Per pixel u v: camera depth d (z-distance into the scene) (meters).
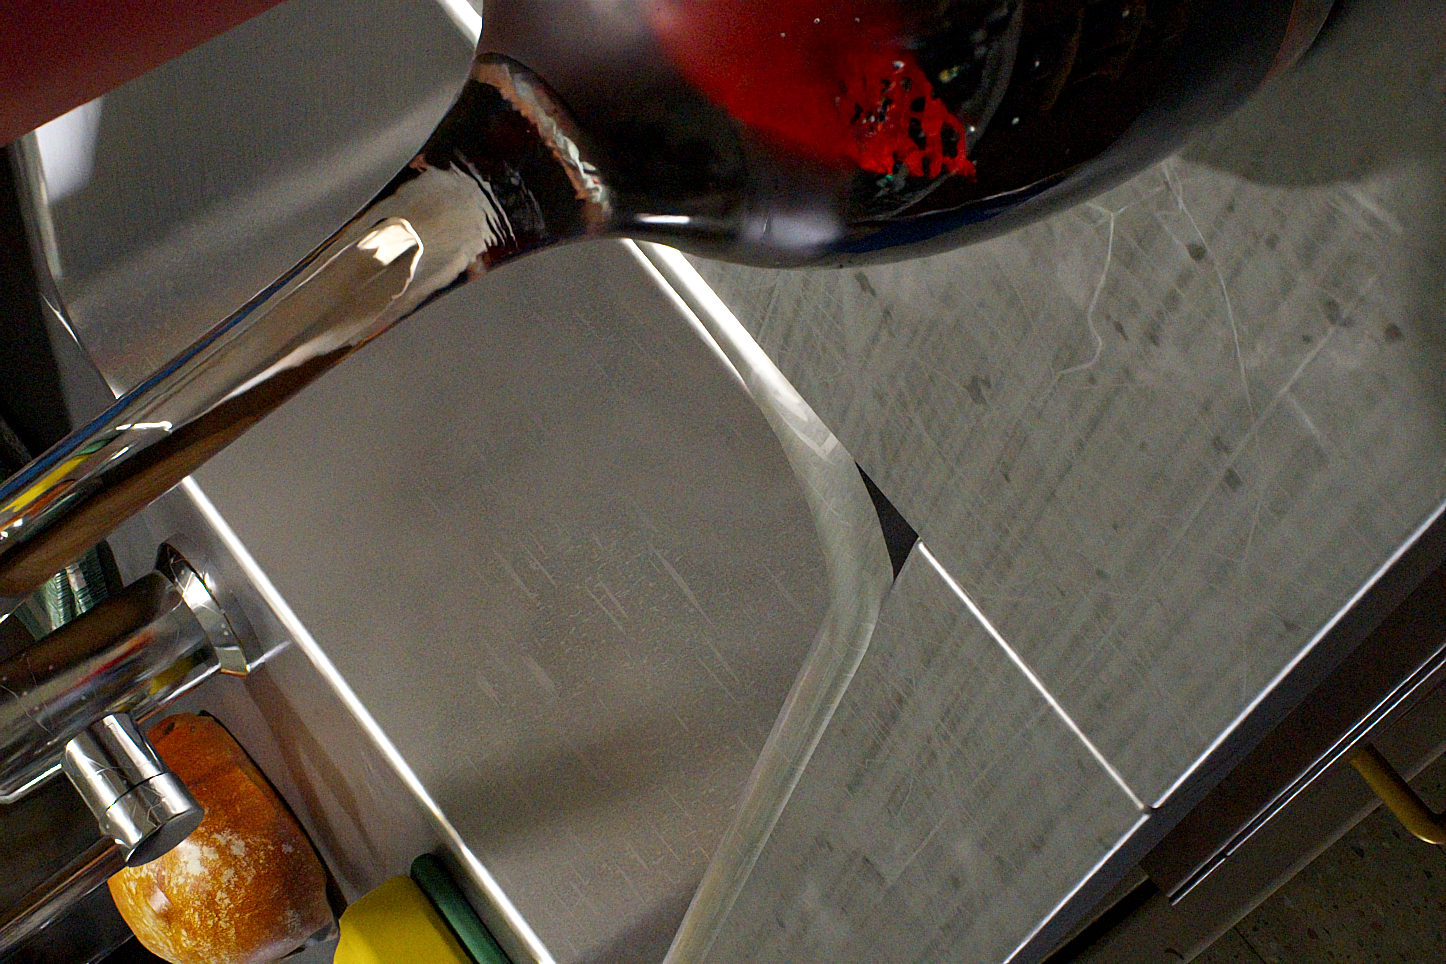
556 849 0.654
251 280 0.713
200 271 0.707
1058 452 0.280
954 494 0.307
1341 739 0.650
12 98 0.086
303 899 0.838
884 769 0.376
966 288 0.277
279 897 0.833
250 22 0.638
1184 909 1.085
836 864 0.417
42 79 0.086
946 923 0.389
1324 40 0.206
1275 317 0.232
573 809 0.660
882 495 0.333
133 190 0.666
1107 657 0.297
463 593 0.683
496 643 0.678
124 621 0.716
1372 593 0.247
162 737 0.857
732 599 0.694
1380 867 2.059
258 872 0.828
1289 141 0.217
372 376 0.708
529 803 0.659
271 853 0.830
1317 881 2.159
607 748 0.669
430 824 0.668
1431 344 0.216
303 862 0.837
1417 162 0.205
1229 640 0.271
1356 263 0.218
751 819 0.436
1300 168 0.217
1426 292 0.213
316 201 0.721
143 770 0.704
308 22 0.657
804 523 0.707
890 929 0.412
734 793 0.669
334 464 0.694
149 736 0.865
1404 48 0.199
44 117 0.092
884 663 0.353
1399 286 0.215
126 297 0.696
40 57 0.084
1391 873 2.049
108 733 0.707
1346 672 0.630
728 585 0.695
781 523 0.706
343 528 0.686
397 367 0.710
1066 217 0.252
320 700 0.700
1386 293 0.217
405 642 0.674
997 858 0.358
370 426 0.701
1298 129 0.215
